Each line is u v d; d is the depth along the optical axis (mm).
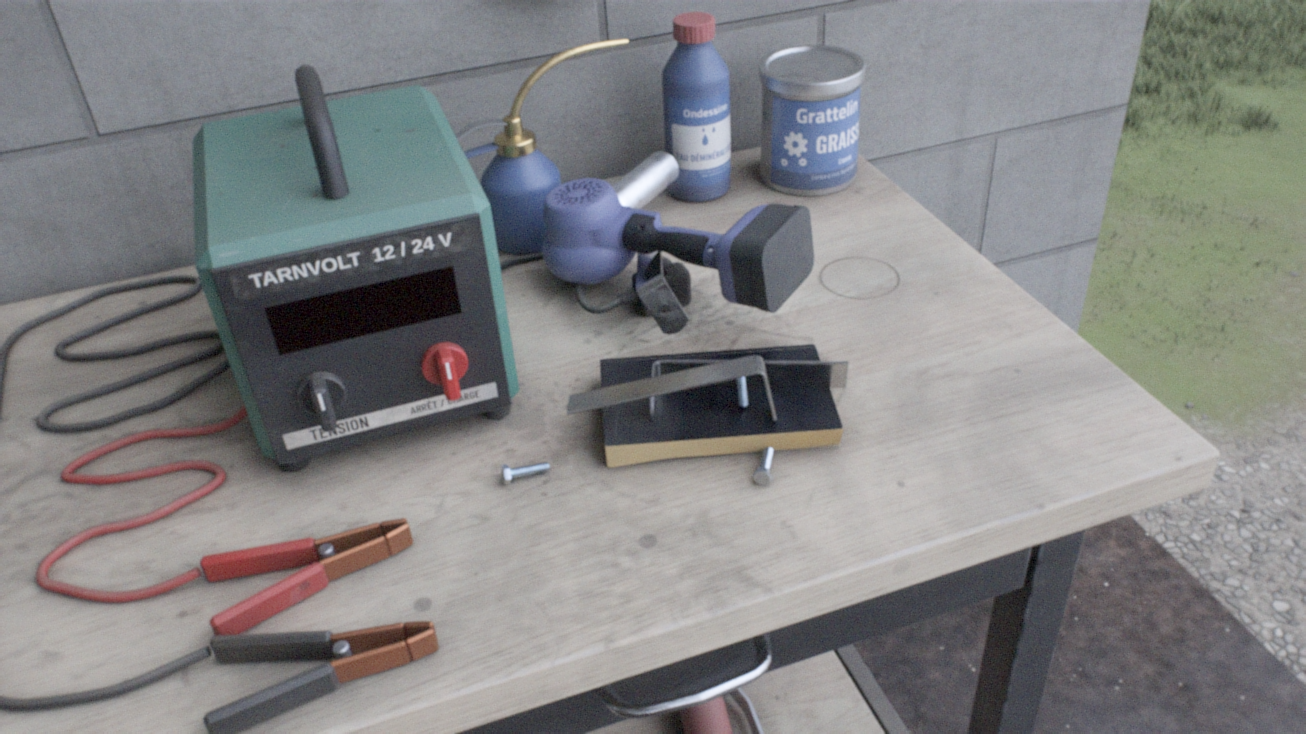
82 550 775
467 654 681
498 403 844
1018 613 945
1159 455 792
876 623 862
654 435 806
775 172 1141
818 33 1202
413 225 741
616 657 688
